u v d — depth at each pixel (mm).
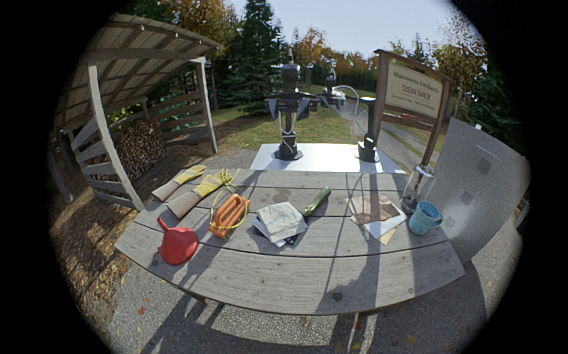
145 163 2518
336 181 636
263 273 317
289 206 499
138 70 1140
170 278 269
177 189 606
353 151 1123
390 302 221
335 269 318
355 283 280
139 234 367
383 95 1227
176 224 430
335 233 411
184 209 466
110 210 1417
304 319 717
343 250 361
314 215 477
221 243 384
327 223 445
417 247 327
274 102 347
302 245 384
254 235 413
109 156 785
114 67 717
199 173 694
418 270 265
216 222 372
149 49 852
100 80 650
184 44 1337
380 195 540
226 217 416
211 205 519
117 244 304
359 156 1022
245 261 342
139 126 2160
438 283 212
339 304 244
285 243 389
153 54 950
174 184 605
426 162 1576
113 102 1517
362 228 417
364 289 263
